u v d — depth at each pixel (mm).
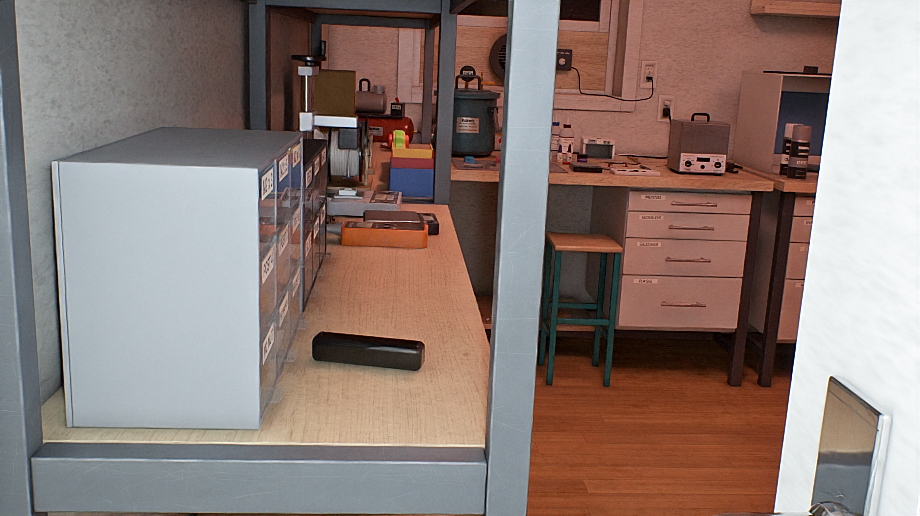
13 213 608
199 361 691
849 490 340
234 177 661
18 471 643
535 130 613
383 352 849
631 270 3277
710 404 3218
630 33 3746
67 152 814
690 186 3190
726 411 3159
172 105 1185
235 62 1626
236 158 712
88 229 662
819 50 3824
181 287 677
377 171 2252
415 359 845
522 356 649
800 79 3641
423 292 1135
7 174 597
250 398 700
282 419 730
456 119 3465
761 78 3529
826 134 376
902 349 316
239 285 680
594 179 3161
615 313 3285
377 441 697
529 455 668
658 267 3281
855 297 349
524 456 667
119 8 952
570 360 3620
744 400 3271
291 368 846
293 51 2492
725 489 2577
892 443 320
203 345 688
